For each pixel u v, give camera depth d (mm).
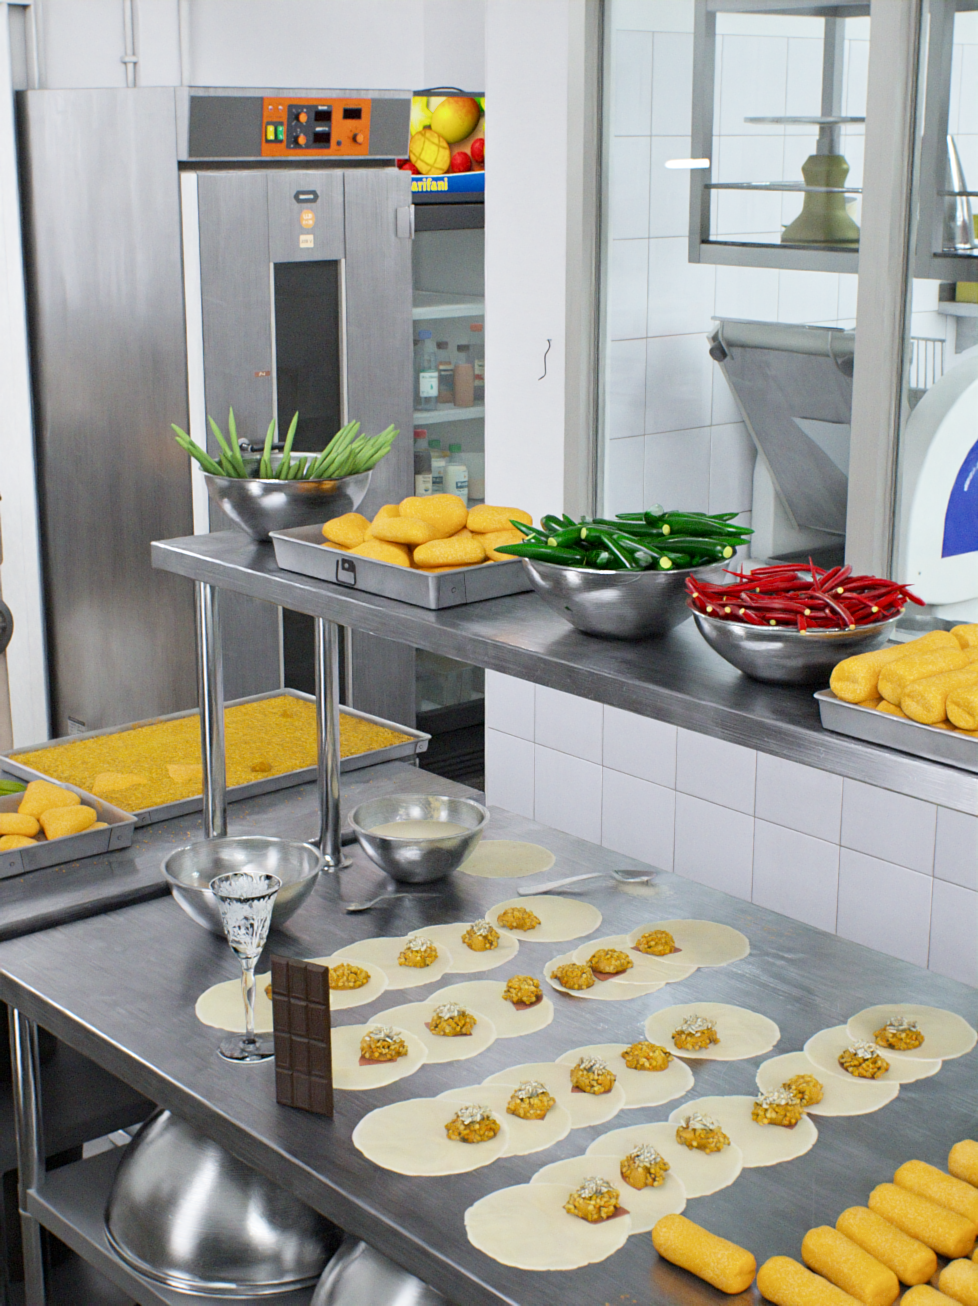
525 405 3980
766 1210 1957
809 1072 2241
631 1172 1998
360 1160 2051
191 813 3040
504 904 2722
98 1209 2585
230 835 2725
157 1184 2442
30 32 4937
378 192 4771
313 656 5121
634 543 2168
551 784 4102
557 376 3896
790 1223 1934
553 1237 1908
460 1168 2033
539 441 3966
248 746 3294
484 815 2821
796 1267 1799
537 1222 1932
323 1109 2136
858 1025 2355
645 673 2054
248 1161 2123
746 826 3701
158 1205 2429
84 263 4836
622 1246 1894
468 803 2876
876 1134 2105
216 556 2610
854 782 3486
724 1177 2017
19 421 5156
